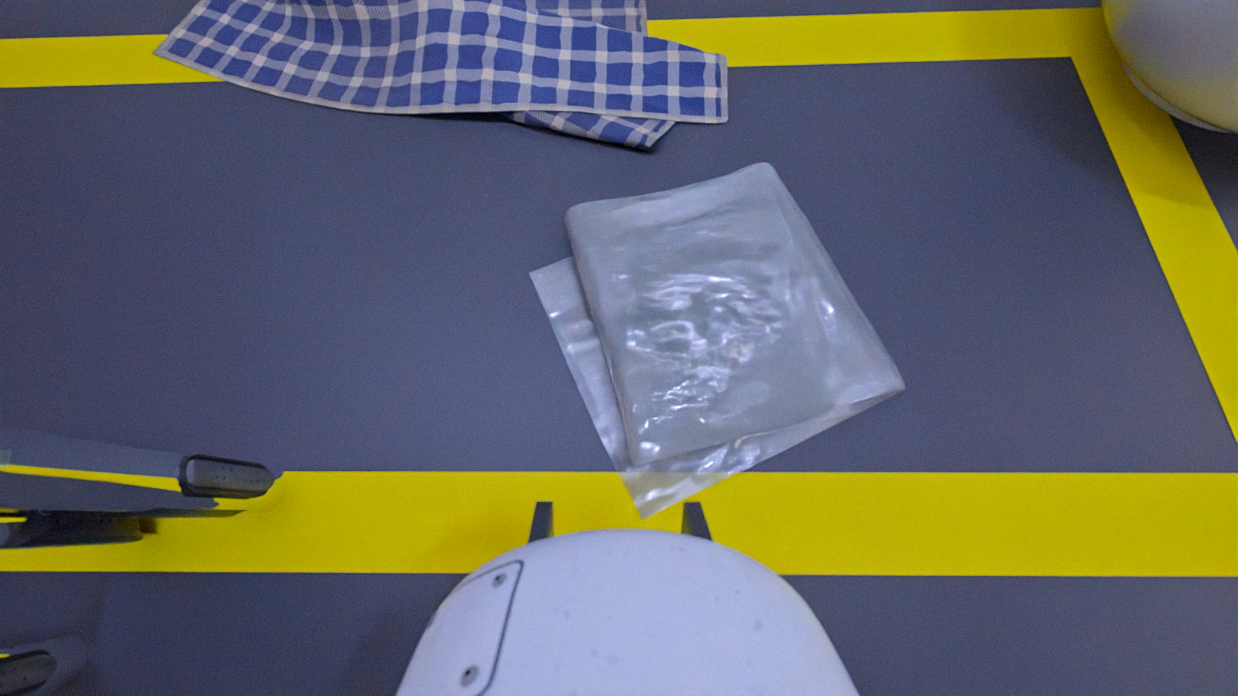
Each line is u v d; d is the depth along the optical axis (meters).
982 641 0.166
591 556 0.076
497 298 0.212
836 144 0.237
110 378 0.201
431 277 0.215
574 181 0.232
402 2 0.247
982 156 0.234
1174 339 0.201
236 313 0.211
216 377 0.201
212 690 0.164
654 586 0.069
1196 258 0.213
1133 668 0.162
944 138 0.238
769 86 0.250
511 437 0.191
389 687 0.163
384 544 0.178
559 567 0.074
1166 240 0.217
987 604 0.169
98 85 0.257
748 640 0.064
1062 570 0.172
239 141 0.243
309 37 0.264
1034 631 0.166
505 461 0.188
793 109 0.245
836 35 0.262
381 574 0.175
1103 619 0.167
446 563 0.176
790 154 0.236
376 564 0.176
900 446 0.188
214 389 0.199
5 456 0.100
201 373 0.202
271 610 0.172
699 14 0.269
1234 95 0.194
